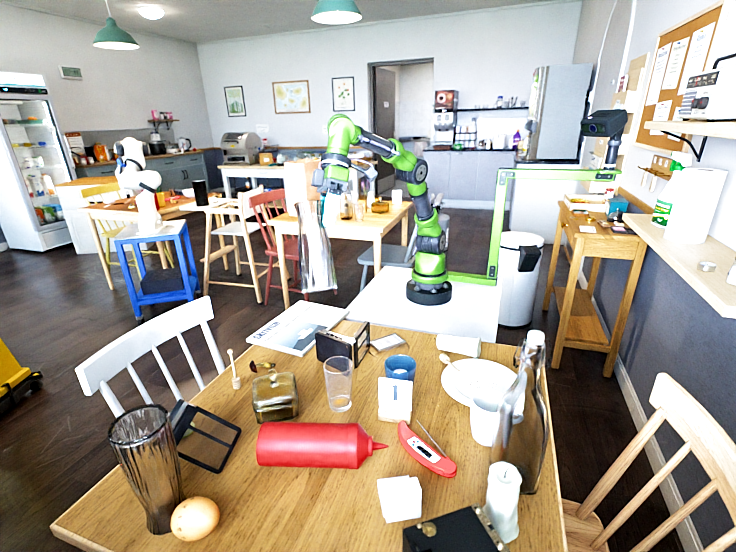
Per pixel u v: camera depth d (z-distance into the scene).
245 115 7.221
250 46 6.715
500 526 0.583
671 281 1.602
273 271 3.725
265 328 1.195
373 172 0.889
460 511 0.553
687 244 1.263
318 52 6.362
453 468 0.694
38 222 4.328
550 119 3.846
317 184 0.862
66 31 5.012
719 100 1.178
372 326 1.208
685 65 1.673
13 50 4.509
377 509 0.644
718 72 1.165
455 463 0.724
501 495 0.558
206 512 0.586
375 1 4.857
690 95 1.338
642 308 1.874
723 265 1.087
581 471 1.555
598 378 2.090
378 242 2.347
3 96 3.910
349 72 6.313
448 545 0.510
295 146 7.131
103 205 3.197
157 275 2.834
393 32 5.875
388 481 0.607
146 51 6.117
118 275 3.752
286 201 5.296
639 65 2.308
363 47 6.099
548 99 3.789
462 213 5.679
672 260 1.153
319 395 0.914
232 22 5.650
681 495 1.341
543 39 5.281
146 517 0.643
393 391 0.811
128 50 5.834
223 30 6.123
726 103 1.175
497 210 1.250
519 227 4.294
